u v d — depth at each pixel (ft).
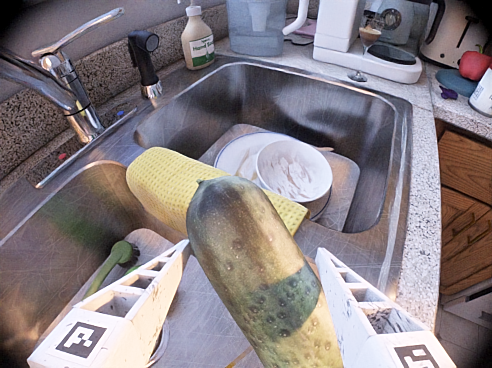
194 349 1.018
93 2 1.075
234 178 0.413
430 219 0.783
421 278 0.645
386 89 1.450
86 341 0.180
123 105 1.282
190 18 1.394
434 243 0.719
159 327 0.286
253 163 1.700
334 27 1.482
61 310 1.083
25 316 0.900
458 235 2.063
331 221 1.463
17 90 0.944
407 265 0.677
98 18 0.725
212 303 1.164
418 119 1.217
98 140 1.105
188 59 1.563
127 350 0.200
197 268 1.284
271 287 0.353
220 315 1.125
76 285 1.153
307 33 2.156
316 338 0.340
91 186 1.074
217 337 1.055
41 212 0.875
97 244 1.226
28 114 1.000
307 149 1.560
